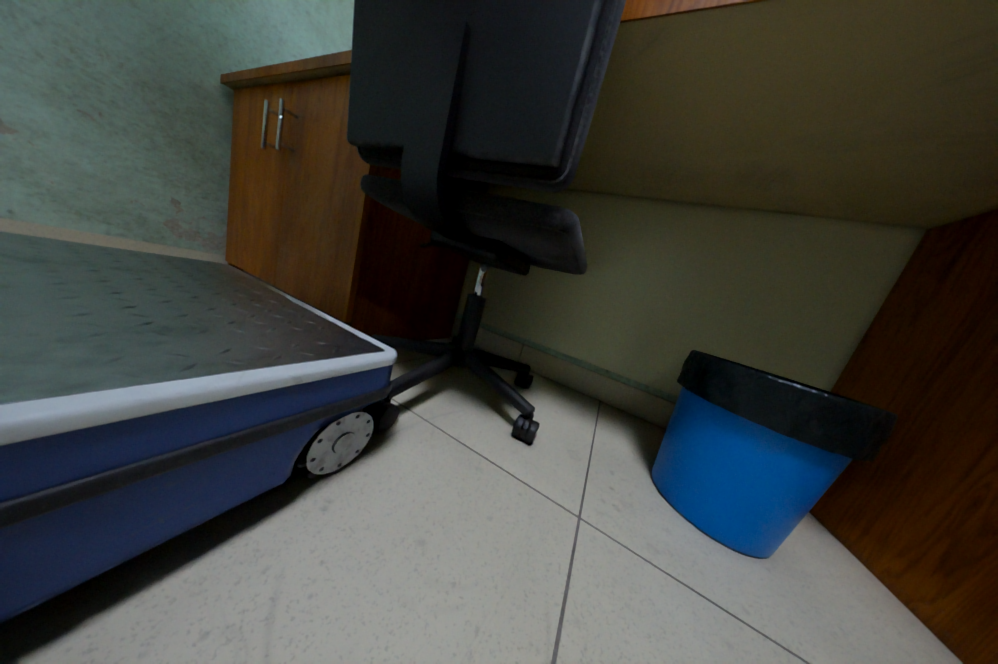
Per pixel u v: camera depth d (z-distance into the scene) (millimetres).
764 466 372
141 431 159
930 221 545
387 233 717
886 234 597
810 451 349
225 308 318
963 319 455
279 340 276
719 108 433
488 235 466
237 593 205
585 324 911
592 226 879
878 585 425
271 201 827
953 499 390
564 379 979
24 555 136
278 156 792
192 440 182
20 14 610
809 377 669
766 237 688
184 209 918
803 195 582
